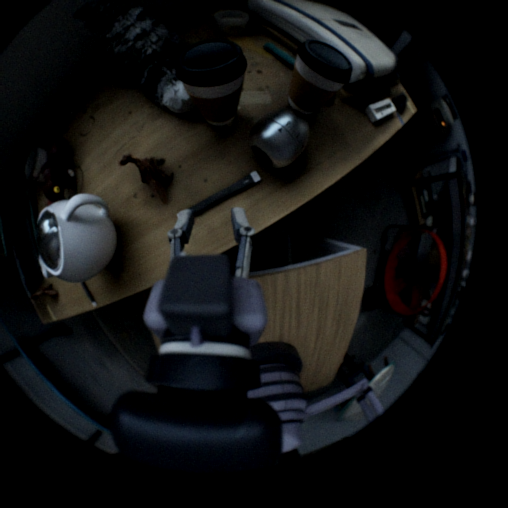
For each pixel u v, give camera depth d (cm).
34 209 25.0
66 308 24.6
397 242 73.6
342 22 9.8
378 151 92.8
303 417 8.1
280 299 30.6
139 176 21.9
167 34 14.9
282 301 30.5
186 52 10.4
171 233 12.5
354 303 27.6
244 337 5.2
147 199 21.6
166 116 21.6
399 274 84.6
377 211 93.3
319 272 29.6
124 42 13.2
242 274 9.2
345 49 10.0
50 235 10.7
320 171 18.8
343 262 28.8
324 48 8.6
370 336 85.5
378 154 92.9
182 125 21.3
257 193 19.8
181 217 14.9
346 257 28.7
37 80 14.2
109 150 22.8
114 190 22.5
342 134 18.2
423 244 45.5
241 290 6.8
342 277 28.7
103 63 24.9
